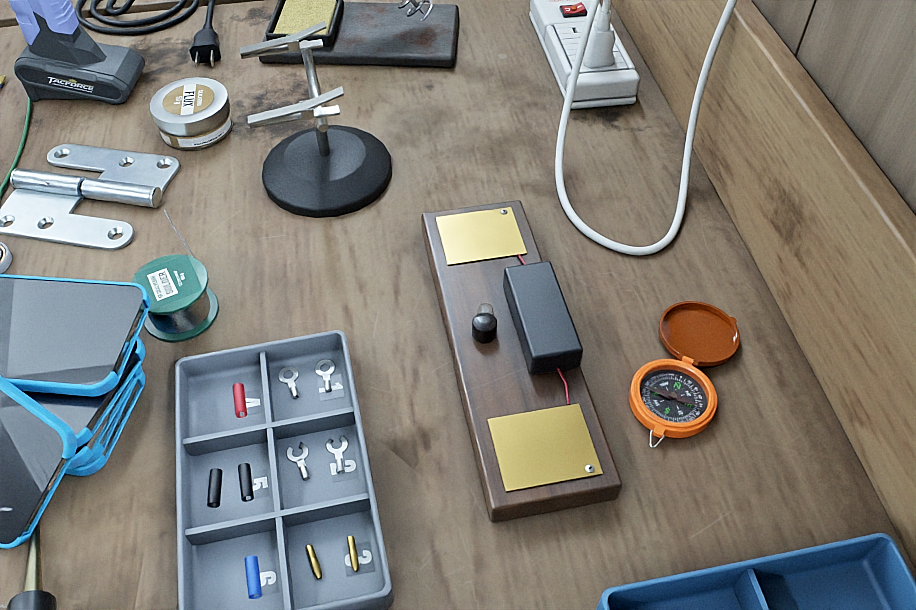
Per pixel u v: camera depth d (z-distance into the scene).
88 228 0.539
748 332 0.489
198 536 0.387
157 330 0.483
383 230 0.544
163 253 0.529
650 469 0.428
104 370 0.411
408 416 0.449
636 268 0.522
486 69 0.668
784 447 0.437
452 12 0.705
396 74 0.663
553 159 0.593
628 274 0.519
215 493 0.406
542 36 0.682
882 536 0.369
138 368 0.441
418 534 0.404
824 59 0.449
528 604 0.381
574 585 0.387
